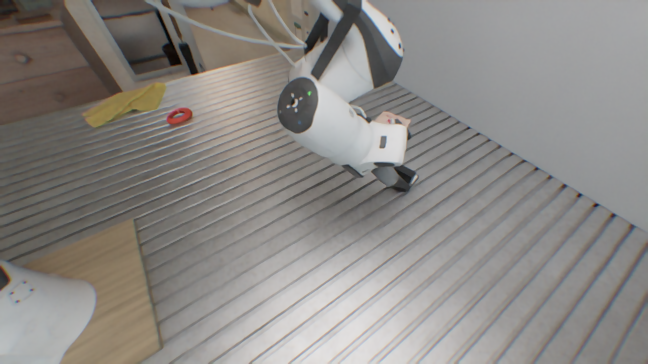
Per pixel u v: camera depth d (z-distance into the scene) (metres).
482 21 0.667
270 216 0.594
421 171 0.695
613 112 0.538
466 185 0.679
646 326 0.453
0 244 0.540
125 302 0.457
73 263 0.503
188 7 3.980
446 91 0.841
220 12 3.842
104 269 0.496
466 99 0.795
